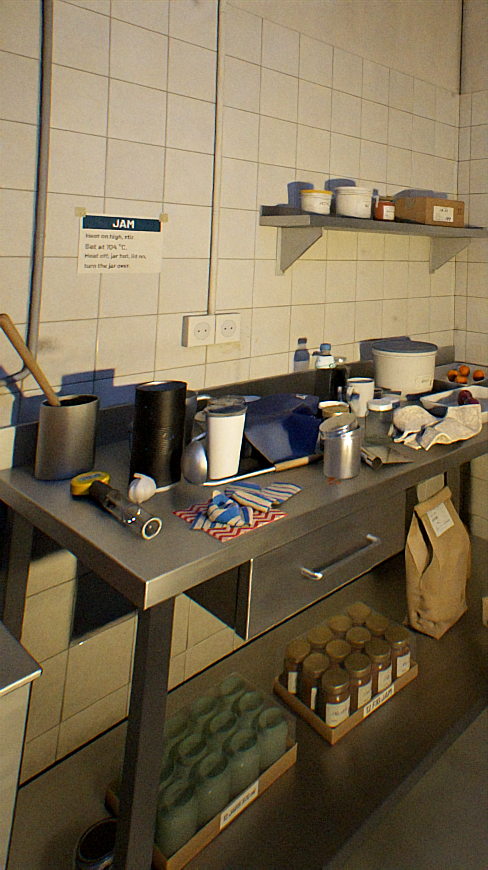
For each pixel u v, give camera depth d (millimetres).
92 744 1502
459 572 1973
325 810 1338
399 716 1577
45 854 1269
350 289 2206
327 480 1313
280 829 1300
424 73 2555
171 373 1678
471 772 1682
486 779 1665
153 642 966
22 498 1237
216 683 1678
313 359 2068
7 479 1315
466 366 2425
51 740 1481
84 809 1350
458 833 1526
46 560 1457
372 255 2297
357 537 1277
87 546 1048
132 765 961
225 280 1806
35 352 1413
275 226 1923
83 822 1324
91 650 1537
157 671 972
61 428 1309
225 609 1117
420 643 1847
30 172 1424
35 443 1413
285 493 1232
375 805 1350
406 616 1939
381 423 1748
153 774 973
